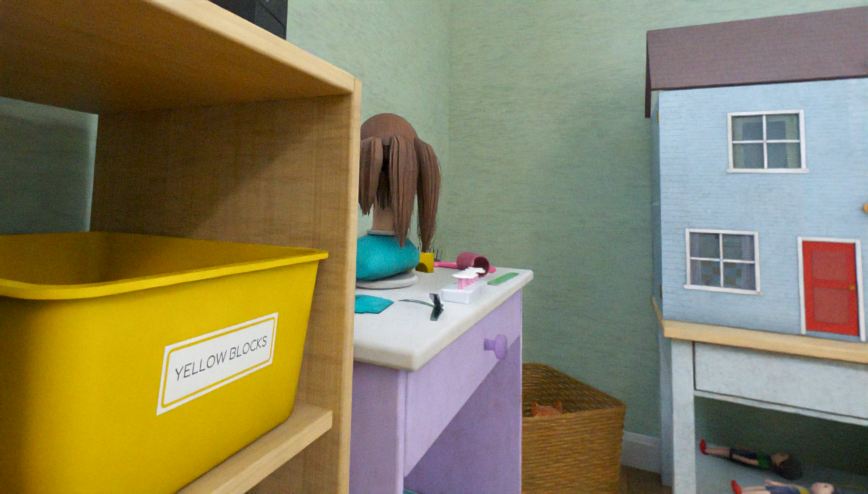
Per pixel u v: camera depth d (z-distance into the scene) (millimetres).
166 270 476
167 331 259
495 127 1766
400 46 1441
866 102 1032
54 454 215
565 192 1640
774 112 1098
